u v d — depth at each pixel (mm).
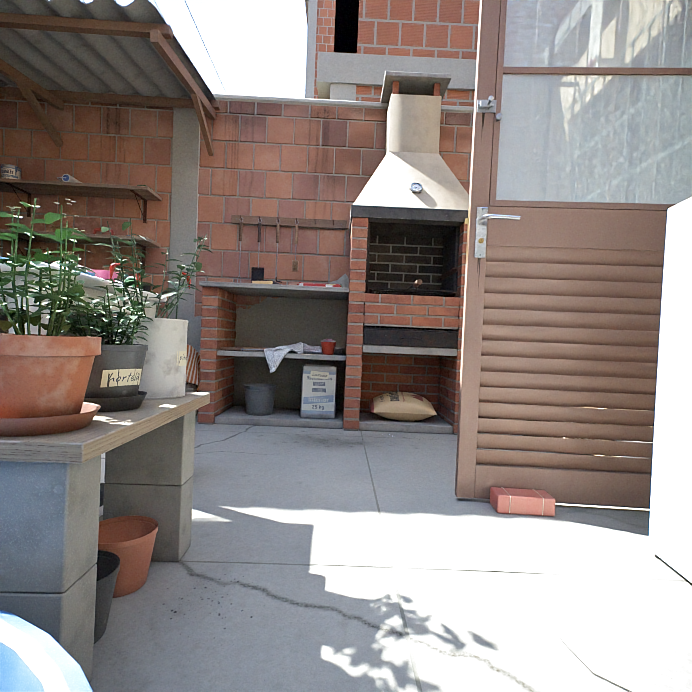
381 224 3295
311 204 3348
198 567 1099
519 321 1637
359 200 2822
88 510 696
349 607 962
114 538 1063
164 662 782
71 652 671
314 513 1469
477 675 783
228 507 1488
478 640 875
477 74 1609
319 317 3362
